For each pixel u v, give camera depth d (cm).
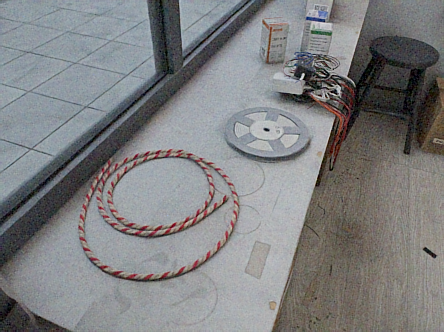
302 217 60.2
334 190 150.7
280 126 77.2
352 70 193.2
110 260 53.0
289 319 108.6
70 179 60.8
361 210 142.7
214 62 103.1
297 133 75.5
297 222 59.4
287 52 109.5
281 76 85.0
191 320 46.6
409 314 110.8
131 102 75.5
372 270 122.2
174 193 63.6
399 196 149.1
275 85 84.9
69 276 50.9
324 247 128.8
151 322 46.3
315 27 95.6
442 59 173.4
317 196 147.8
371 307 112.2
